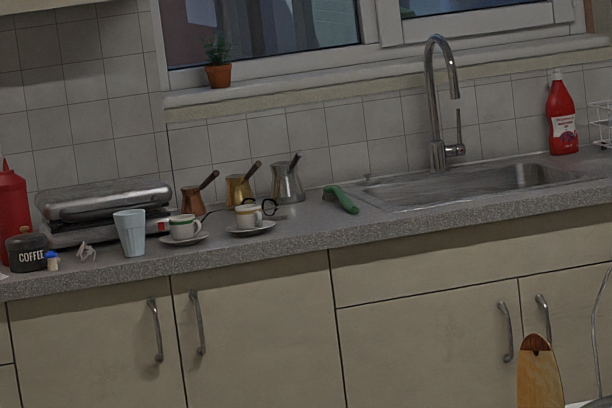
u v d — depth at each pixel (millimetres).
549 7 4836
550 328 4117
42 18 4352
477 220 4046
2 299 3809
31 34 4351
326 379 4050
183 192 4367
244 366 3999
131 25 4407
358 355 4061
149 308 3930
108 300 3906
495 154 4680
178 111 4472
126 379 3938
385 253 4045
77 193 4148
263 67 4690
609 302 4195
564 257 4152
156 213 4135
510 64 4668
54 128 4394
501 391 4157
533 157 4638
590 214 4154
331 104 4556
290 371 4027
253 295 3983
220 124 4493
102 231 4096
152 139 4457
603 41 4755
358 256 4031
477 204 4068
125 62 4415
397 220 4000
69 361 3902
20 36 4345
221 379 3990
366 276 4041
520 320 4146
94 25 4385
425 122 4622
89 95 4404
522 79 4672
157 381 3956
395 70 4626
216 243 3974
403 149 4617
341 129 4571
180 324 3952
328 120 4559
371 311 4055
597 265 4175
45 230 4151
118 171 4446
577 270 4164
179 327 3952
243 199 4371
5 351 3865
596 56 4723
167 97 4495
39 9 4046
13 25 4337
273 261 3984
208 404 3991
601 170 4327
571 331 4181
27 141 4382
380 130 4596
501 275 4120
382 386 4084
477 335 4124
